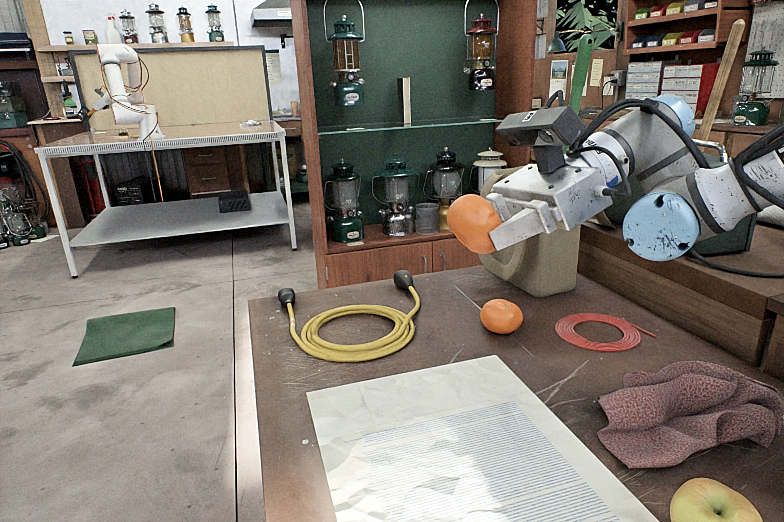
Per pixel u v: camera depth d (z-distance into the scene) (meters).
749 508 0.424
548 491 0.533
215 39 5.115
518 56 2.317
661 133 0.552
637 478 0.547
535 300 0.985
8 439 1.911
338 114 2.374
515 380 0.728
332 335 0.884
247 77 4.621
